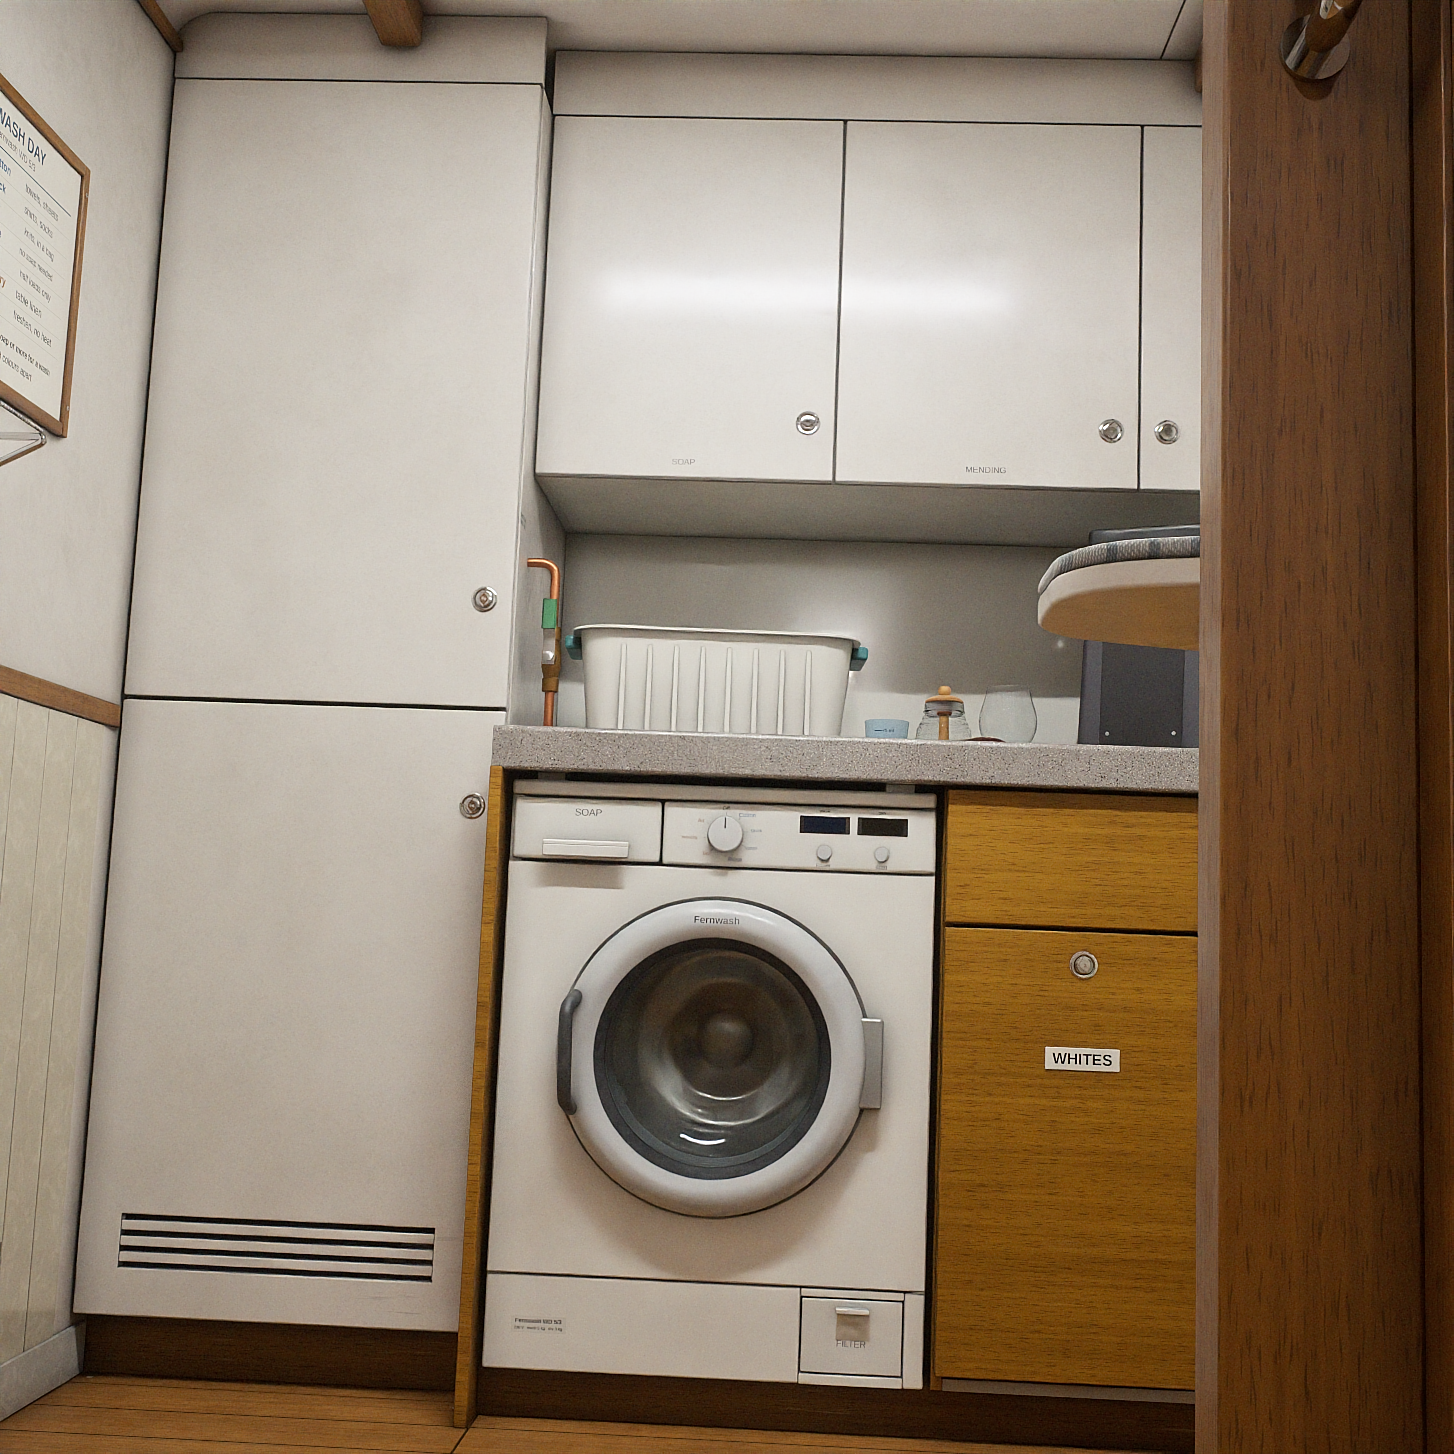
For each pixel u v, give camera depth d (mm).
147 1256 2426
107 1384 2408
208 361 2586
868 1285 2297
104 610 2465
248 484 2559
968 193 2672
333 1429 2238
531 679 2706
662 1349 2300
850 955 2352
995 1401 2305
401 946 2464
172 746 2515
